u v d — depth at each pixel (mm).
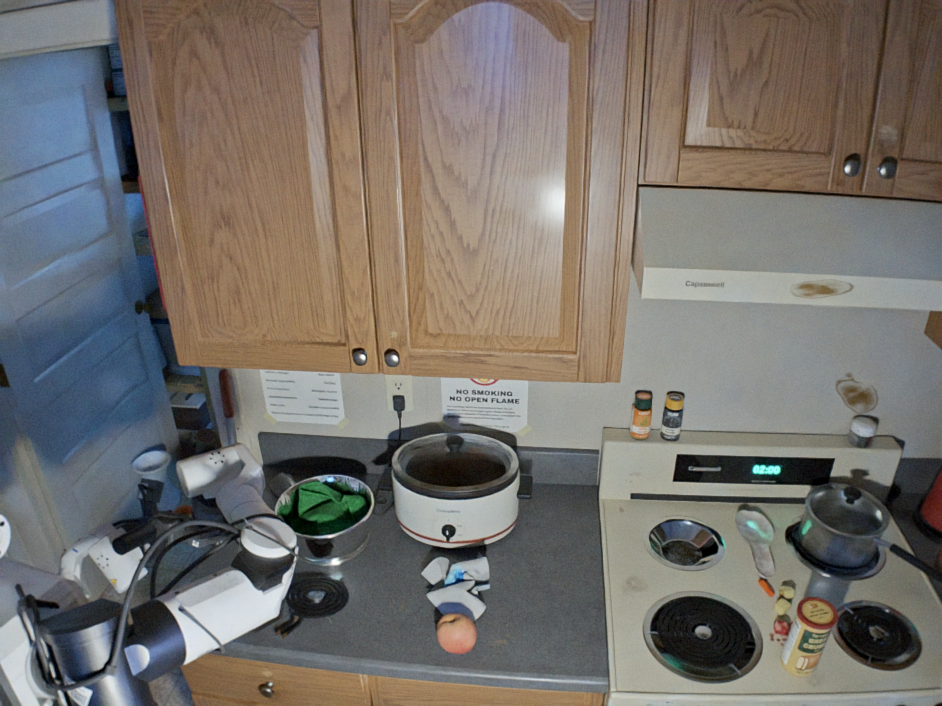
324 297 1260
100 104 2449
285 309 1279
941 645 1206
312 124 1121
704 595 1383
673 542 1587
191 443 1158
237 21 1052
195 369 3178
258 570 865
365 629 1322
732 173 1079
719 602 1352
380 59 1059
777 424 1634
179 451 3197
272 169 1160
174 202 1210
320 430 1787
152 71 1102
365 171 1165
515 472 1521
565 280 1197
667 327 1553
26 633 704
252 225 1210
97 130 2447
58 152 2235
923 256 1014
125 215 2683
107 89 2632
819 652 1150
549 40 1021
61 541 2354
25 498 2165
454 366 1294
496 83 1059
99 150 2473
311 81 1090
